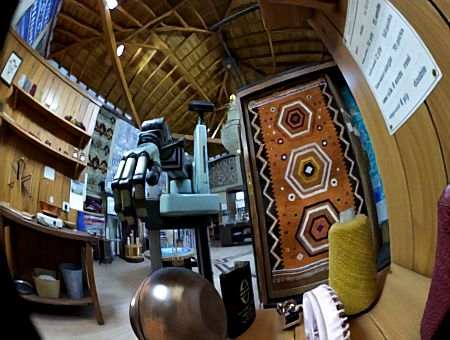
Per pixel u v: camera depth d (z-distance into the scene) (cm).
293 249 120.8
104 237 240.8
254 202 141.1
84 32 176.2
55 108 70.1
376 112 22.7
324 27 34.9
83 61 228.0
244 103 186.7
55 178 67.3
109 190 308.9
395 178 17.9
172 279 14.3
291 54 443.7
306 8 36.7
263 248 131.4
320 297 10.4
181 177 73.6
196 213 70.0
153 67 404.3
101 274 136.7
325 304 9.2
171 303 11.3
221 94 619.2
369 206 99.6
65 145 85.5
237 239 563.5
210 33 402.0
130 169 17.3
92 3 134.5
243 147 178.2
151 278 14.1
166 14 270.9
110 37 199.5
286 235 127.5
